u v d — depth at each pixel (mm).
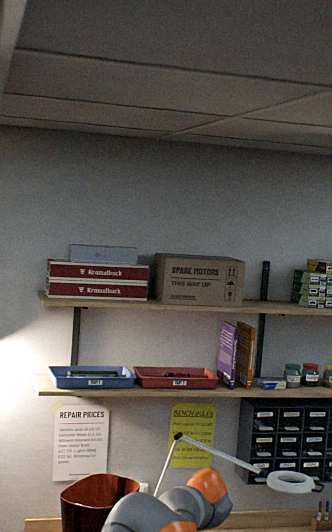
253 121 2042
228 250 3017
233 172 2988
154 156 2903
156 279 2867
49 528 2938
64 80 1544
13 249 2809
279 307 2876
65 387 2689
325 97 1518
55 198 2827
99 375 2754
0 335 2831
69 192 2838
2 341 2835
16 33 1102
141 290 2778
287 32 981
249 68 1260
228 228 3007
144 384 2773
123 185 2885
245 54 1144
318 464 3053
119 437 2988
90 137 2835
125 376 2851
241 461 2841
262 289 3056
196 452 3073
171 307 2723
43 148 2797
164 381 2787
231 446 3111
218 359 3009
